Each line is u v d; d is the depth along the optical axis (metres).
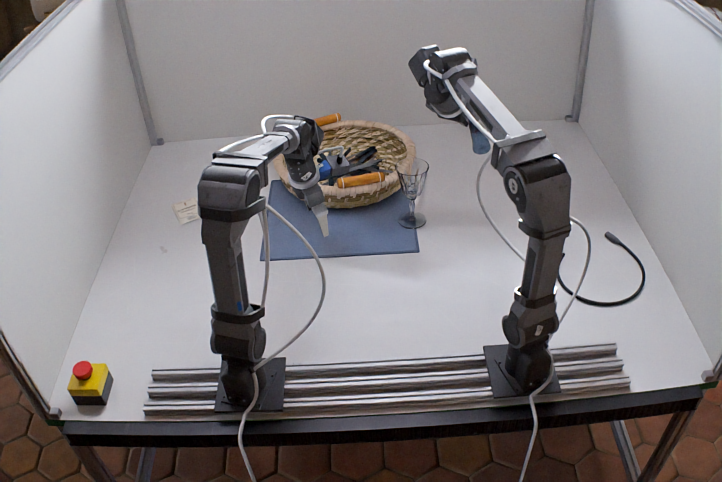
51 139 1.260
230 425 1.136
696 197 1.219
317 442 1.144
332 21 1.722
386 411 1.145
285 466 1.830
